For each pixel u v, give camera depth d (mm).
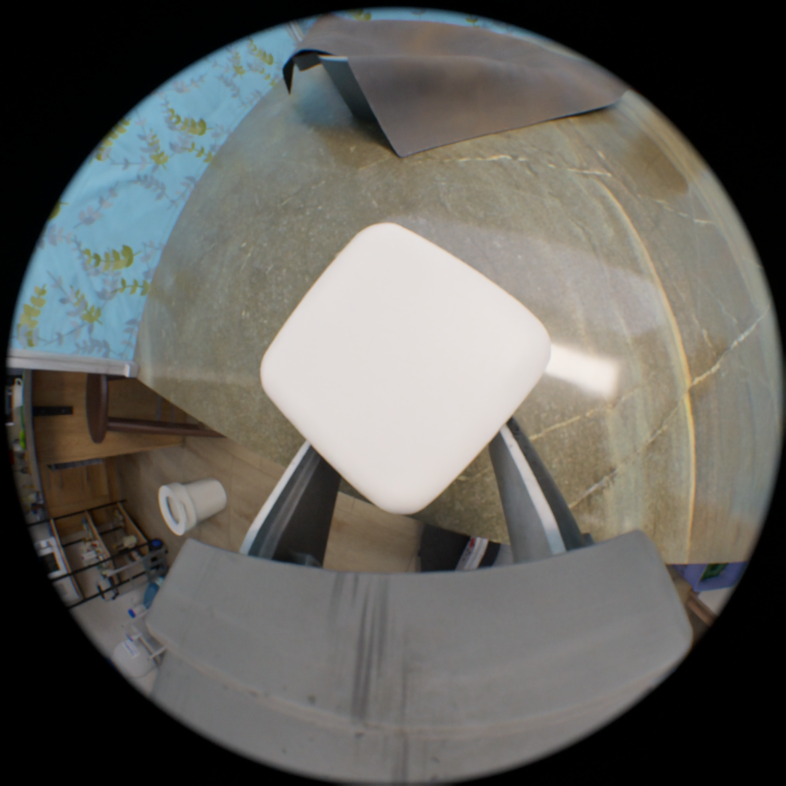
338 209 166
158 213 201
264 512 59
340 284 73
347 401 72
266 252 182
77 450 527
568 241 128
